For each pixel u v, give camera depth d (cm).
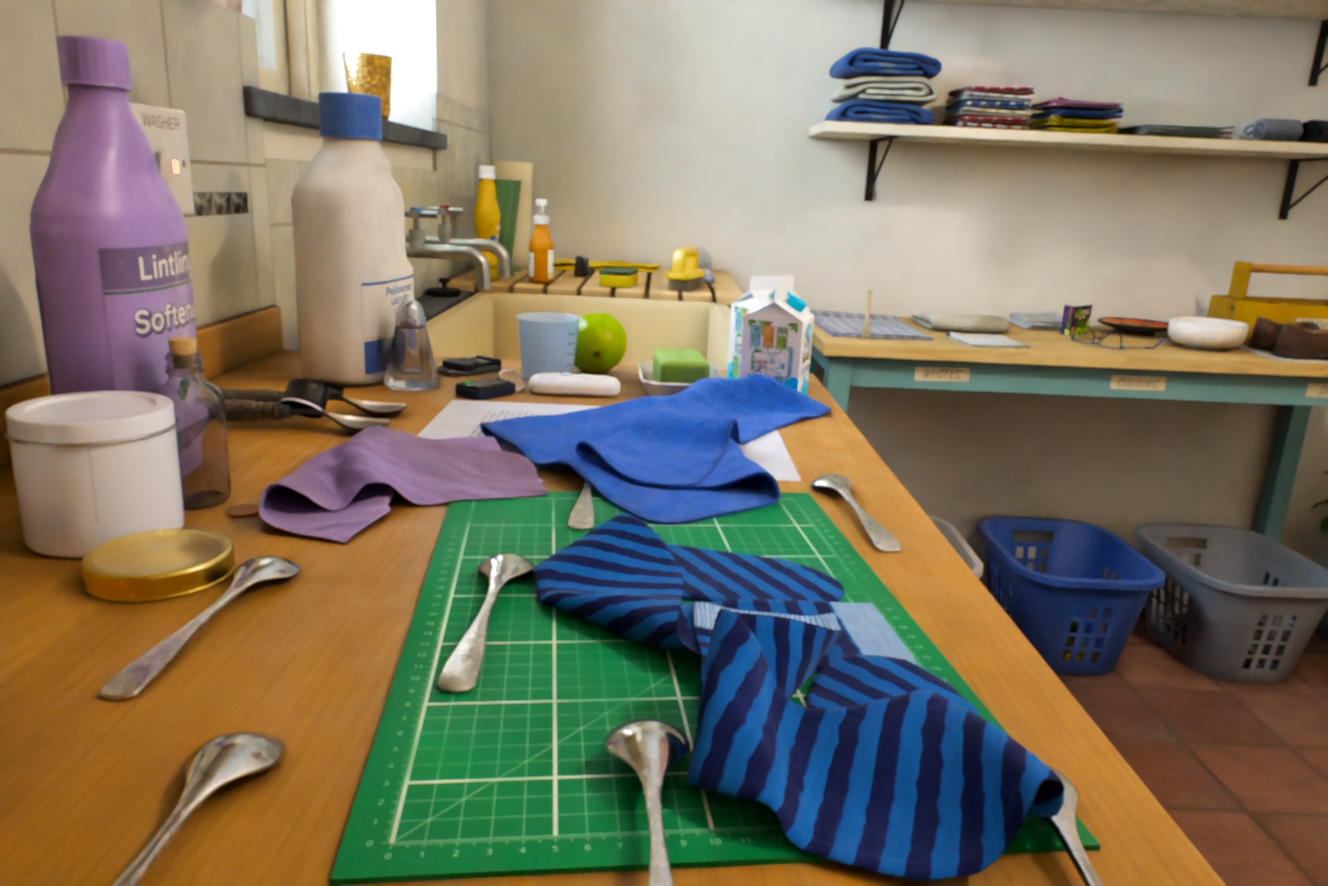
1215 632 227.2
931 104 234.7
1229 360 201.6
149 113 74.2
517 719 35.9
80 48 53.4
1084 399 255.0
